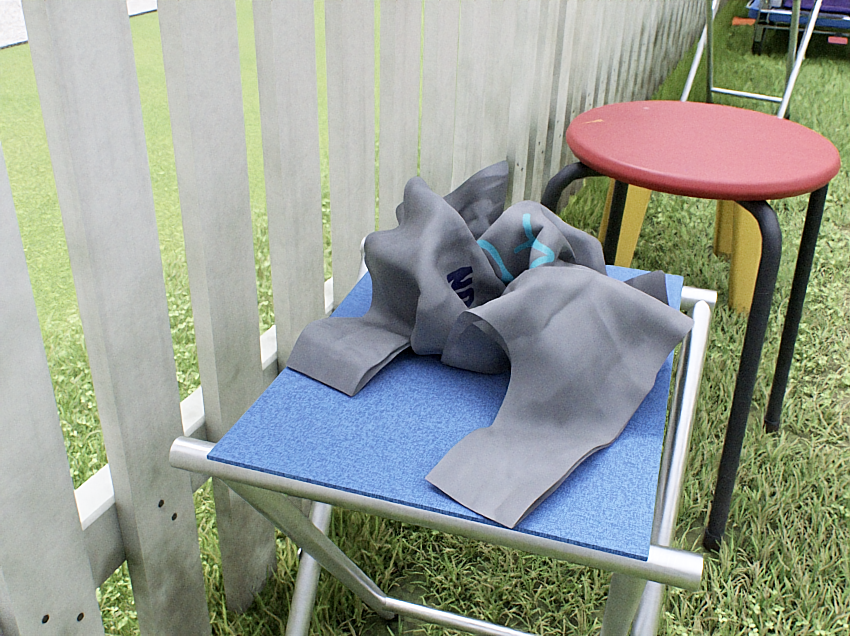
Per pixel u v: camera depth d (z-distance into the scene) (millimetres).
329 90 855
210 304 720
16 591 584
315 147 824
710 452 1208
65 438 1197
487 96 1293
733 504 1123
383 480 471
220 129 680
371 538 1020
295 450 492
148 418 676
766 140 1014
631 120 1068
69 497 612
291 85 761
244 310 771
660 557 432
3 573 569
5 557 567
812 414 1311
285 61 744
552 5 1451
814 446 1254
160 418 691
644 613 664
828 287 1666
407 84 985
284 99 756
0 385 532
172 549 748
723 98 2813
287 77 752
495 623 946
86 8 529
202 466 494
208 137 668
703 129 1046
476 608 949
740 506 1136
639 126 1048
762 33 3395
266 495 540
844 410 1326
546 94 1539
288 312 849
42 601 610
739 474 1157
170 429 707
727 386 1354
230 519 833
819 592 991
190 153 657
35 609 605
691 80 2554
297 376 561
